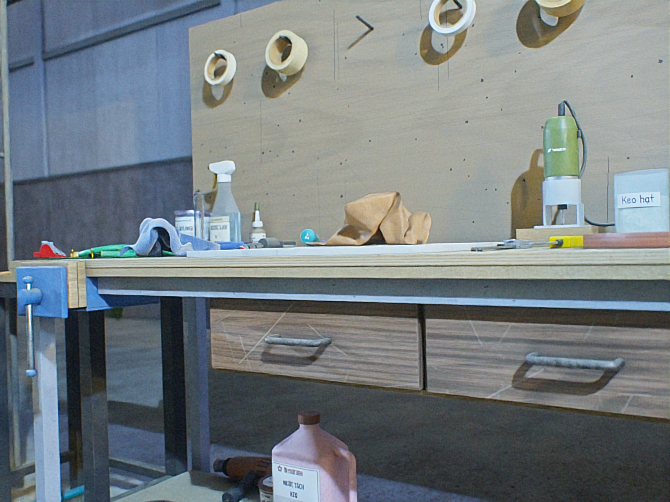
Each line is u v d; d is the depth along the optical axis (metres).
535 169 1.423
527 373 0.909
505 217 1.463
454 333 0.970
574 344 0.873
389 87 1.621
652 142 1.292
